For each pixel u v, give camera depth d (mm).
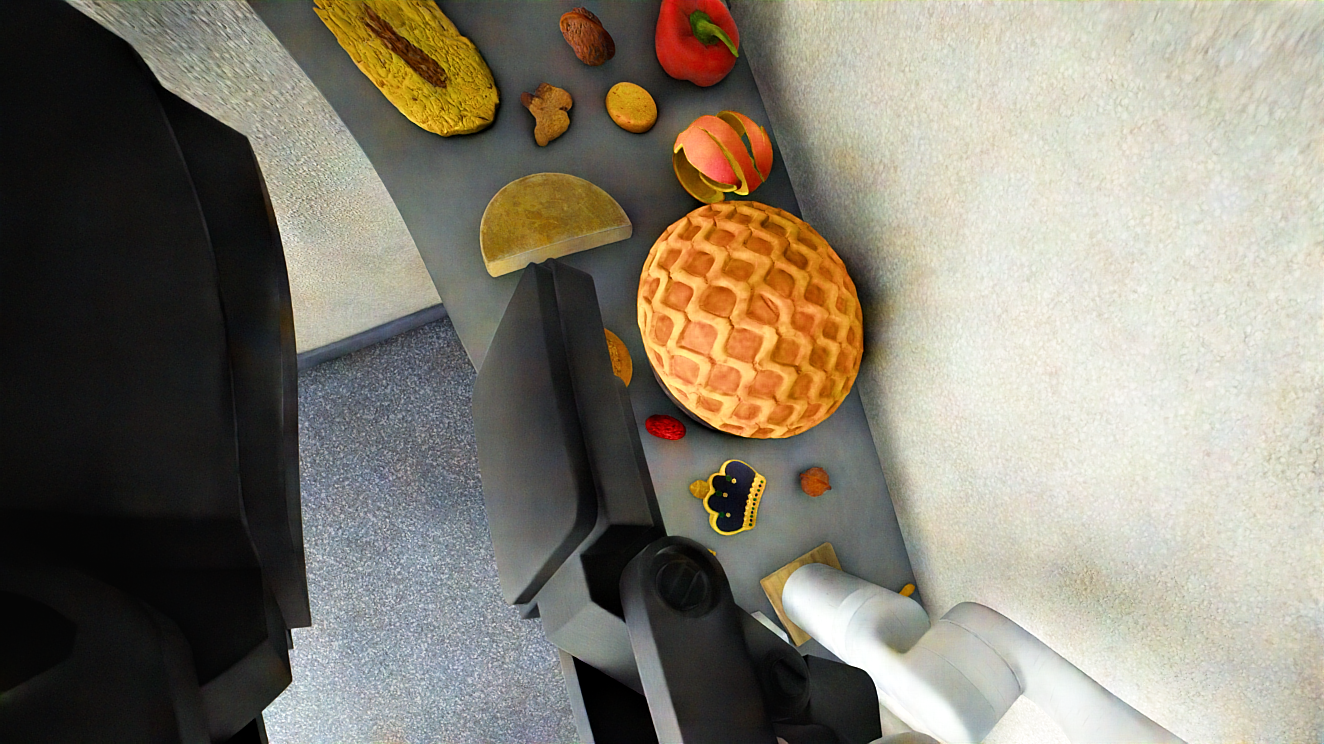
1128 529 363
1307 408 213
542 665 1135
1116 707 261
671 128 360
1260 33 144
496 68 273
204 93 328
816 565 545
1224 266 211
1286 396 220
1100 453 350
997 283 343
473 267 311
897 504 660
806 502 550
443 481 915
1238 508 278
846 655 416
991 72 241
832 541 584
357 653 873
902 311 448
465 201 292
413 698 965
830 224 460
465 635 1012
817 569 527
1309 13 136
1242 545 287
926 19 246
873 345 516
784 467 522
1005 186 289
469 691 1041
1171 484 312
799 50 343
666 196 379
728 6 344
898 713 1197
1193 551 322
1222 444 267
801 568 547
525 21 274
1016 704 662
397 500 867
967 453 482
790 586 532
